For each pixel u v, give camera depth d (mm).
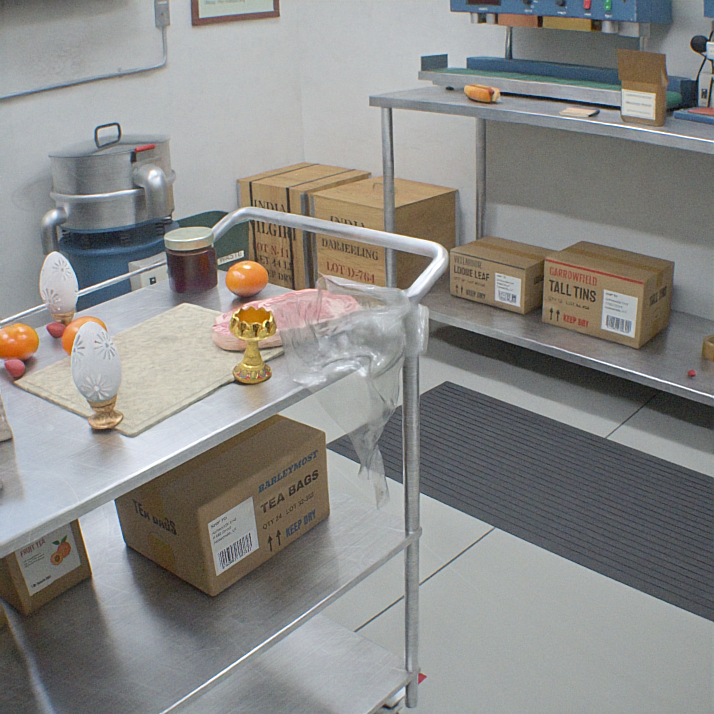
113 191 2660
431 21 3115
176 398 934
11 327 1027
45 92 2821
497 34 2938
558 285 2622
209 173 3484
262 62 3517
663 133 2025
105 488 775
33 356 1063
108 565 1164
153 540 1145
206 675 964
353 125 3579
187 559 1103
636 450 2340
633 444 2377
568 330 2646
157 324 1136
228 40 3353
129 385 967
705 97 2343
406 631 1320
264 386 965
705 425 2450
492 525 2060
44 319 3083
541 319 2734
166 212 2671
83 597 1095
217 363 1015
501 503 2138
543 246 3124
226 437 885
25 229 2923
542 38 2817
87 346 877
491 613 1762
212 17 3238
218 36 3310
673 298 2809
